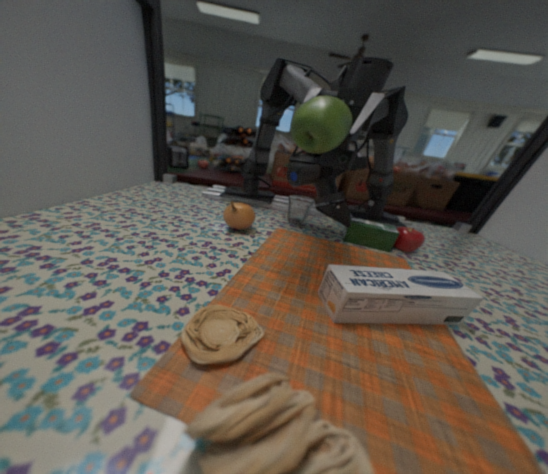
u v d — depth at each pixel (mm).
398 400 229
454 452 199
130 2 651
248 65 5999
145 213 589
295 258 482
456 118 6395
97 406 187
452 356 295
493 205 891
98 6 563
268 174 2328
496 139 6592
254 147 739
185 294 325
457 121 6428
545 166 776
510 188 851
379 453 188
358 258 532
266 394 157
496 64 5153
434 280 355
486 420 229
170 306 299
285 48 5559
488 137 6565
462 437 211
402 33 4416
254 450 131
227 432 136
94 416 182
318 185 605
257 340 257
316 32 4816
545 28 3862
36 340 231
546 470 202
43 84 474
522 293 501
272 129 715
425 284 338
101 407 187
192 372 221
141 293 313
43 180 506
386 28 4329
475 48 4628
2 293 280
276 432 149
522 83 5712
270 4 4180
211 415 146
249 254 469
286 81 579
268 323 297
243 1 4240
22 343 227
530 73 5406
